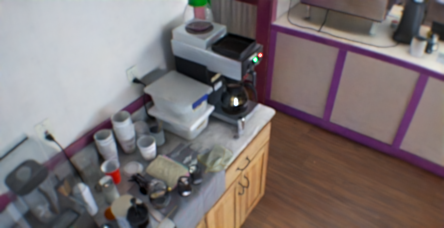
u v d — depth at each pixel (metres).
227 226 2.035
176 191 1.534
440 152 2.615
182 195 1.503
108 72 1.608
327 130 3.170
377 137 2.911
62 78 1.410
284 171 2.789
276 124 3.246
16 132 1.311
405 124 2.668
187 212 1.476
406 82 2.489
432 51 2.509
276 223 2.419
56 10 1.270
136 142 1.786
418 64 2.355
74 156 1.578
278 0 2.874
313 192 2.624
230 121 1.868
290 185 2.678
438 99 2.401
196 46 1.695
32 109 1.340
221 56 1.628
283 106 3.335
